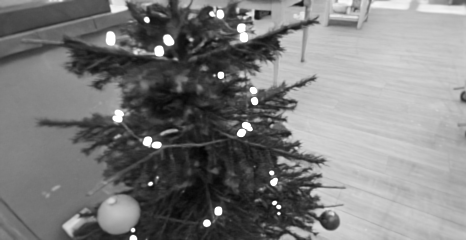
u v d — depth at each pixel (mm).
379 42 3161
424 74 2379
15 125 656
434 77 2319
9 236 1207
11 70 619
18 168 689
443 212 1196
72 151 803
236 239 428
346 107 1982
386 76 2386
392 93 2123
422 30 3462
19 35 591
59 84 717
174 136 438
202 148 498
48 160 749
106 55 369
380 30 3562
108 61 362
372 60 2711
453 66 2487
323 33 3577
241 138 411
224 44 456
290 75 2504
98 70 352
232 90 429
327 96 2135
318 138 1690
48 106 709
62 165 788
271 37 362
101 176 920
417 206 1229
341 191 1326
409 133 1684
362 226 1158
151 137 459
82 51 346
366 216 1199
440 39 3132
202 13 421
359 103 2021
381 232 1130
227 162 378
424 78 2313
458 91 2094
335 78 2403
